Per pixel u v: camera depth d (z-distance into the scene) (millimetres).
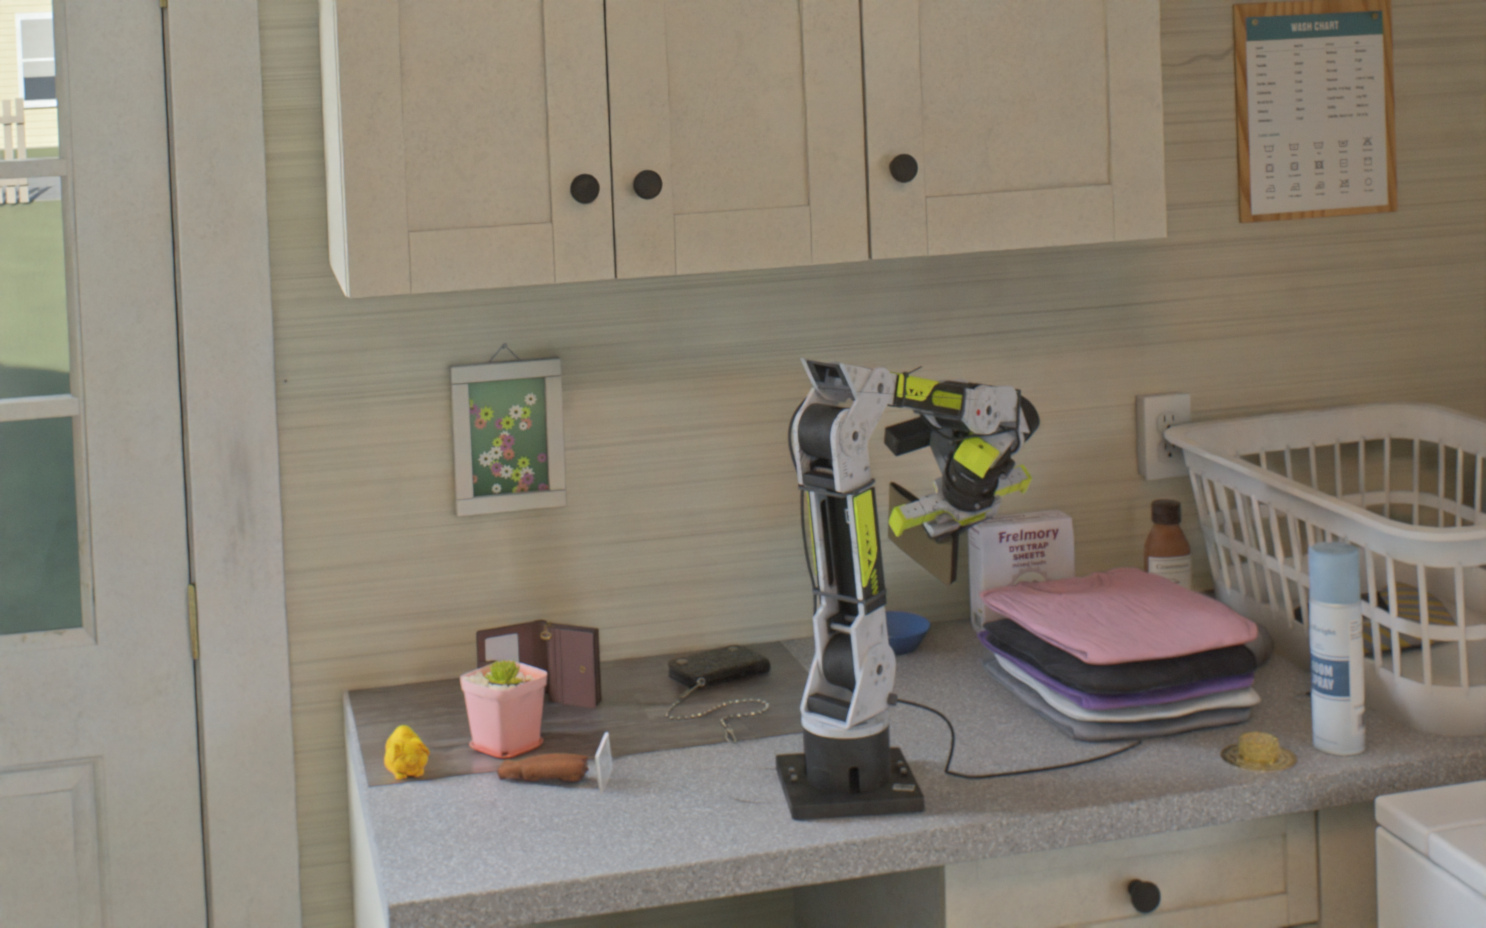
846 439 2093
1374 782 2143
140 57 2456
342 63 2191
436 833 2074
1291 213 2793
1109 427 2744
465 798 2161
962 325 2695
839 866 2012
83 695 2452
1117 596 2440
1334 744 2178
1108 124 2395
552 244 2244
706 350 2618
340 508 2517
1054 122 2382
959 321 2694
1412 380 2845
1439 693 2210
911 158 2304
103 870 2465
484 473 2548
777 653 2584
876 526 2130
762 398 2635
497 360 2558
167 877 2477
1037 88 2377
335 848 2521
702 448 2619
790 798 2087
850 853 2014
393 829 2088
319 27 2473
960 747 2247
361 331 2520
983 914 2098
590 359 2584
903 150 2333
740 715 2360
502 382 2551
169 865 2477
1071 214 2380
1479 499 2638
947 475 2349
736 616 2632
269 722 2484
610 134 2261
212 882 2471
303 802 2512
